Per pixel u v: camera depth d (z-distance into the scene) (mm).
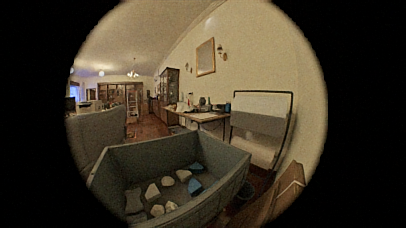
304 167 169
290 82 568
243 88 1057
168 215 95
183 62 2341
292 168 202
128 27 1359
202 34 1546
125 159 323
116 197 170
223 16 1021
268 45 660
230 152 369
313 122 198
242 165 245
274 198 171
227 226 276
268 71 748
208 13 1242
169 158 485
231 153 365
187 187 395
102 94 4559
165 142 458
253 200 483
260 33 683
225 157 395
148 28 1649
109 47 1847
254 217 163
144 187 347
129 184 328
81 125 230
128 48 2360
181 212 106
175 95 2924
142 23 1394
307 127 258
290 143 544
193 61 1930
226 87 1286
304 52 238
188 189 351
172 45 2779
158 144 434
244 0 616
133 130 2193
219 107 1276
